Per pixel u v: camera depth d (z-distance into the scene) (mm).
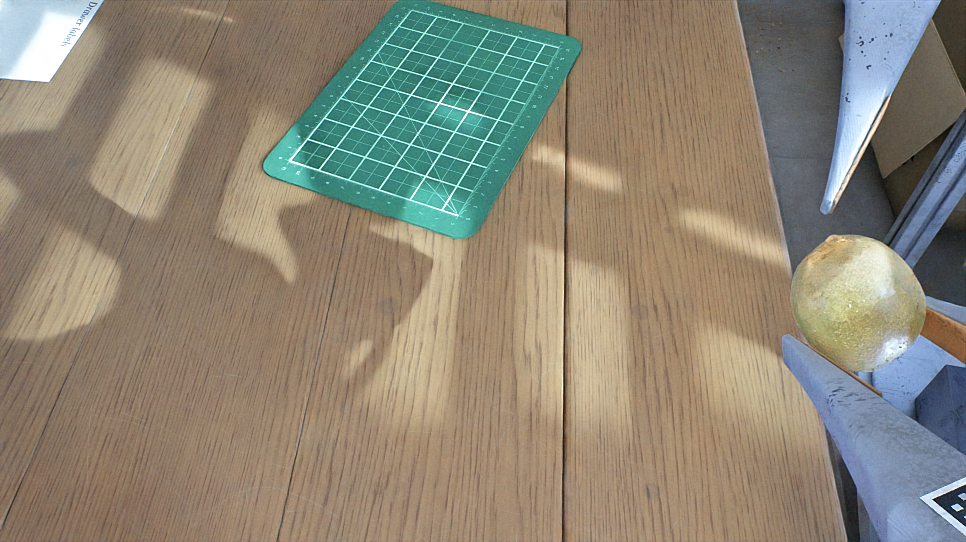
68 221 568
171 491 446
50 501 444
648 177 583
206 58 676
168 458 458
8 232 563
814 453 452
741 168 587
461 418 470
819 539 423
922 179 1042
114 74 665
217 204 575
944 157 994
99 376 491
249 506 440
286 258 544
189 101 643
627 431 463
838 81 1770
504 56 666
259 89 650
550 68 656
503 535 428
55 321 517
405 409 474
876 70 336
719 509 434
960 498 229
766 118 1703
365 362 494
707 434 461
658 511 434
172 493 445
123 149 611
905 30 337
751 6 1938
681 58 664
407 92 641
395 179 584
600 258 539
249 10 716
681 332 503
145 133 622
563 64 659
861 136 332
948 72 1341
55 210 575
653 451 455
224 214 569
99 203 578
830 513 432
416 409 474
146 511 439
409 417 471
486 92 639
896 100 1436
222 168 597
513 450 457
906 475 242
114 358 499
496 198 573
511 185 581
